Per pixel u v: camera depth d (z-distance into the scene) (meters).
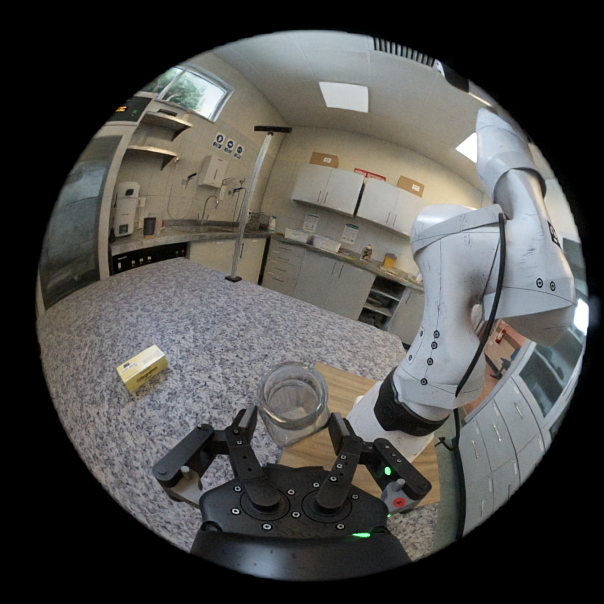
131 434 0.104
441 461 0.686
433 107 0.523
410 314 1.987
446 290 0.138
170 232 0.893
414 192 1.691
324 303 2.229
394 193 1.762
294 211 2.464
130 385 0.163
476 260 0.108
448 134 0.817
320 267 2.077
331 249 2.108
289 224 2.559
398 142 1.573
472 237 0.107
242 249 1.602
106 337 0.207
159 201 0.923
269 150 1.919
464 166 1.205
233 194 1.732
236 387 0.291
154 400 0.184
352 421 0.245
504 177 0.056
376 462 0.079
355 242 2.424
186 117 0.508
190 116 0.560
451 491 0.384
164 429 0.153
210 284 0.641
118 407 0.122
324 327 0.601
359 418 0.233
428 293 0.168
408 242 2.211
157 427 0.148
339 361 0.455
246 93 0.771
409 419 0.154
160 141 0.523
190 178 1.102
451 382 0.126
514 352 1.762
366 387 0.362
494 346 2.544
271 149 1.942
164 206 1.004
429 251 0.157
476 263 0.108
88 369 0.113
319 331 0.568
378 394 0.225
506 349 2.092
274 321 0.545
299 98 1.067
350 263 1.971
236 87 0.594
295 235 2.148
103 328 0.217
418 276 2.251
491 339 2.727
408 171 1.794
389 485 0.050
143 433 0.122
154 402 0.181
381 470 0.073
